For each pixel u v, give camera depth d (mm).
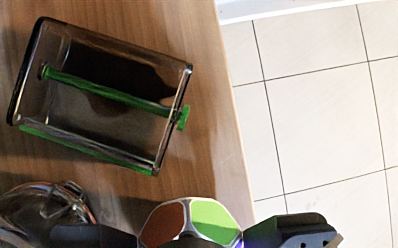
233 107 303
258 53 1047
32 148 297
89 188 299
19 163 297
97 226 190
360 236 1070
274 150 1053
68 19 296
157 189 302
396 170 1070
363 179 1066
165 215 258
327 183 1063
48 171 298
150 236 251
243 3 1037
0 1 293
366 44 1057
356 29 1055
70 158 298
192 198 265
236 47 1042
